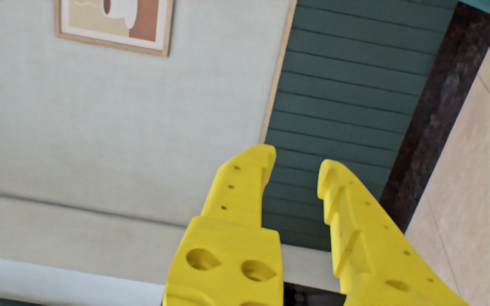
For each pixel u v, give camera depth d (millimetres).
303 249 3349
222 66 2742
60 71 2812
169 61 2744
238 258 101
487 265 1988
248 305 94
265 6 2562
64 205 3304
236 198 140
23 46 2748
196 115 2906
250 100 2837
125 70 2786
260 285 97
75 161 3119
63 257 2980
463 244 2200
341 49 2641
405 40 2597
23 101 2923
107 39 2688
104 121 2961
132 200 3250
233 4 2566
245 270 103
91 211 3306
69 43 2724
